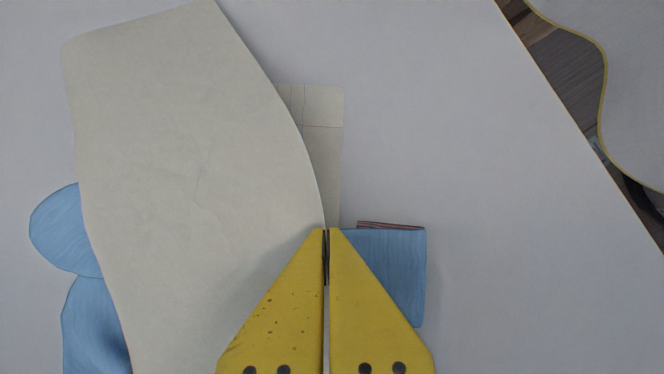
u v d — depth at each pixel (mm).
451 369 280
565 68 1117
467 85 285
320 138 278
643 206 1097
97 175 226
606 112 280
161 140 232
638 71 258
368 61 282
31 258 268
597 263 287
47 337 268
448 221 282
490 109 285
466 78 285
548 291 285
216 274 229
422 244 267
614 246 287
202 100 239
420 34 284
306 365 145
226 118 235
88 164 228
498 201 284
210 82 244
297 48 280
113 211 224
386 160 281
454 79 285
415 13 284
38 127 270
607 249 287
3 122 269
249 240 232
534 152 286
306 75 280
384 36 283
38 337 267
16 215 268
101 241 225
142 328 222
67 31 273
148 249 223
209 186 230
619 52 274
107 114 234
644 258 288
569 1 260
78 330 254
